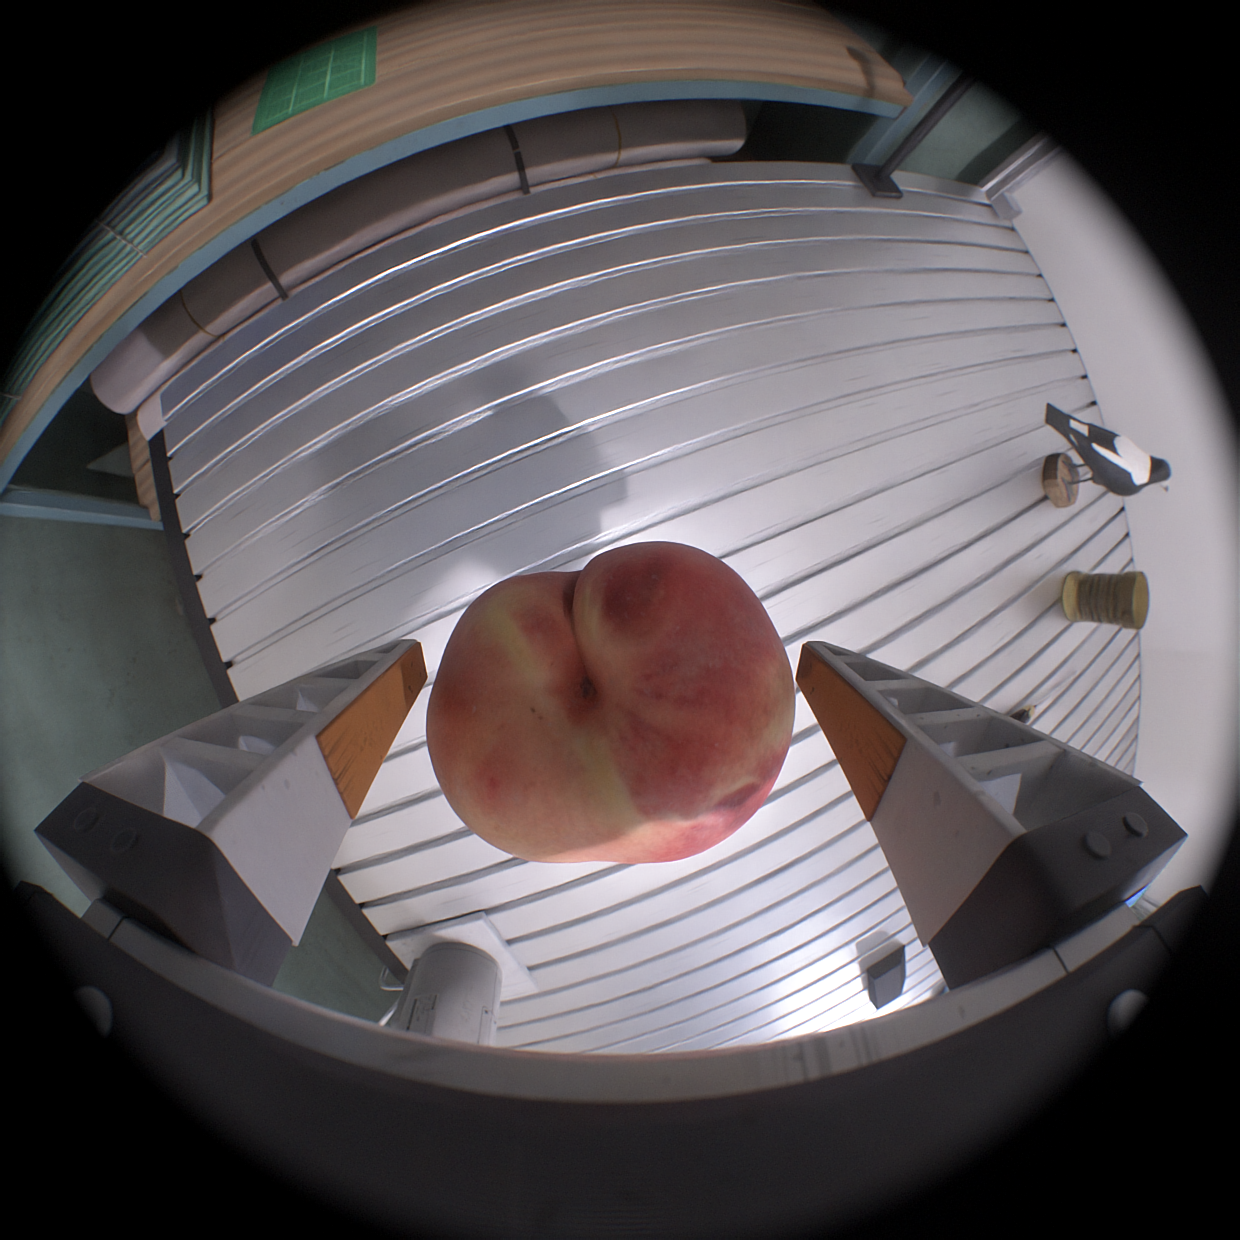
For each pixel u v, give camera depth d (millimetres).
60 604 478
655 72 279
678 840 82
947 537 402
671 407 363
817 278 375
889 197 356
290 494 335
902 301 375
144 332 407
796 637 398
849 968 450
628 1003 418
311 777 57
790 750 403
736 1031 442
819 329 368
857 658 89
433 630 361
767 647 90
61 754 402
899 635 406
